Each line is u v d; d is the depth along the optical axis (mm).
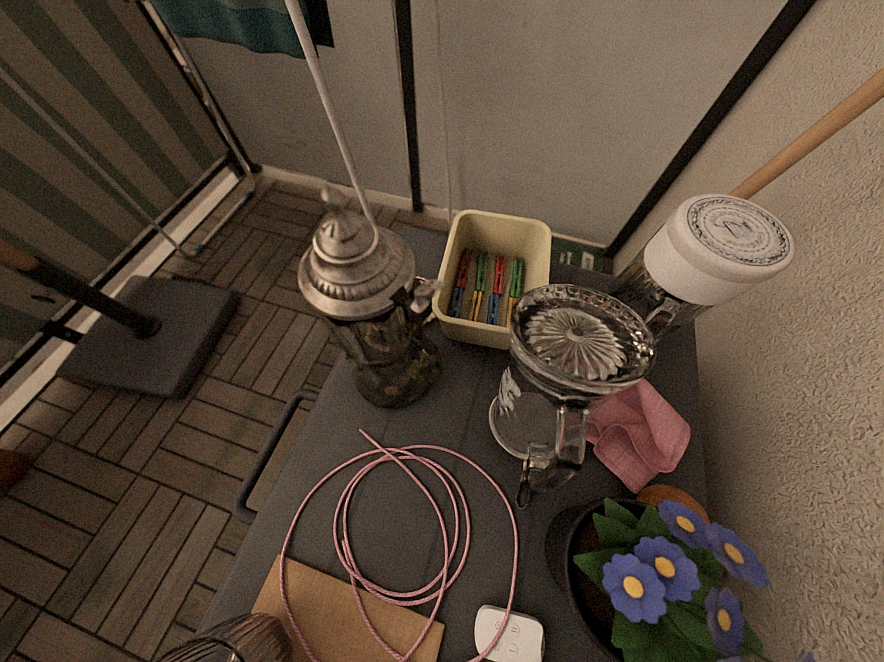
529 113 817
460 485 309
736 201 233
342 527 292
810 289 400
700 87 671
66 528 744
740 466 423
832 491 318
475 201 1115
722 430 468
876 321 323
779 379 406
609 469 317
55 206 816
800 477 349
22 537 735
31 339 863
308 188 1311
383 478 312
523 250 420
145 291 990
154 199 1029
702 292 230
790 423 377
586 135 820
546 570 278
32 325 837
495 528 293
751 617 357
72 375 860
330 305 176
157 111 968
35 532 740
